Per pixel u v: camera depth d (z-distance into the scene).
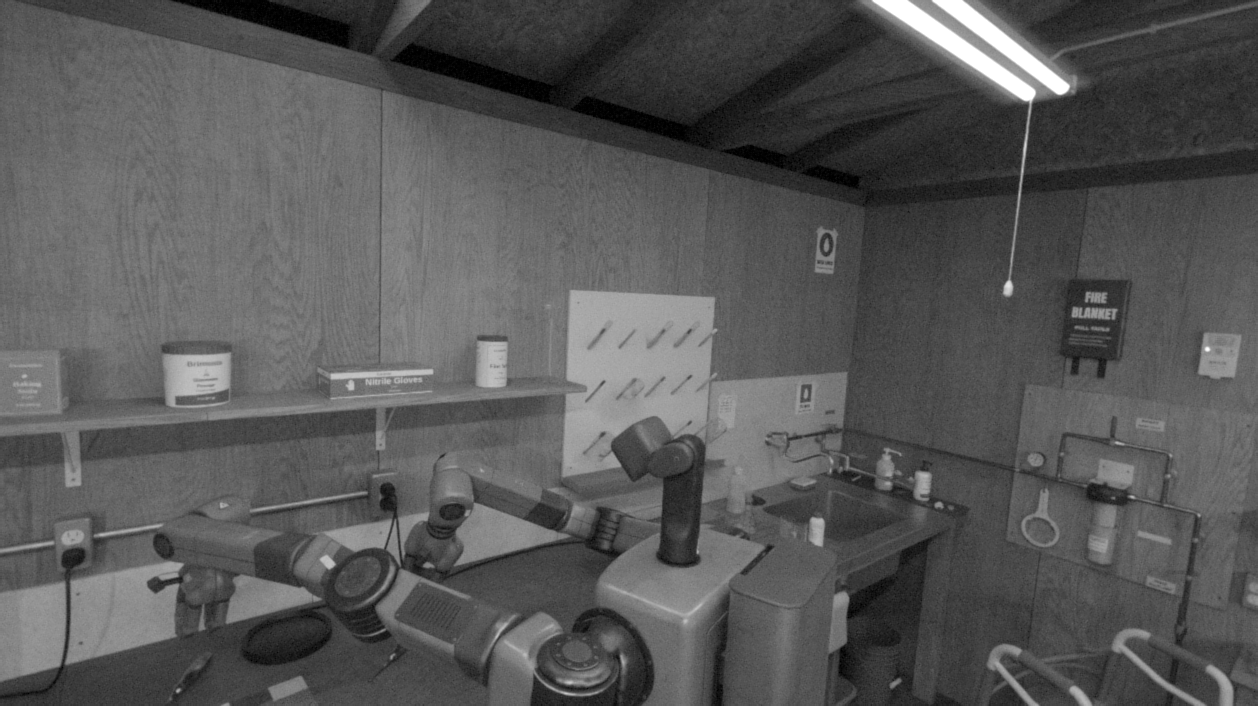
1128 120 2.178
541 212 1.816
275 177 1.378
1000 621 2.474
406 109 1.539
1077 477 2.242
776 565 0.814
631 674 0.744
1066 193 2.259
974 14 1.044
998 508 2.470
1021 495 2.391
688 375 2.266
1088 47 1.322
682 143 2.135
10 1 1.091
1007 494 2.442
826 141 2.491
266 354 1.408
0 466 1.153
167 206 1.264
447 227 1.642
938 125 2.532
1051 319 2.306
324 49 1.410
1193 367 1.990
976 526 2.539
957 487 2.597
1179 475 2.015
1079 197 2.227
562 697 0.671
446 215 1.636
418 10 1.230
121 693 1.162
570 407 1.946
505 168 1.727
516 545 1.884
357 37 1.472
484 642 0.751
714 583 0.829
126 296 1.239
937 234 2.640
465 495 1.099
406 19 1.291
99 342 1.222
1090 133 2.268
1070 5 1.808
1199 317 1.975
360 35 1.449
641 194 2.046
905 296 2.761
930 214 2.662
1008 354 2.427
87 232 1.191
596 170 1.922
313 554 0.913
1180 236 2.008
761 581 0.765
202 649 1.310
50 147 1.145
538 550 1.892
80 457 1.224
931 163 2.740
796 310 2.664
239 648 1.320
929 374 2.682
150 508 1.305
